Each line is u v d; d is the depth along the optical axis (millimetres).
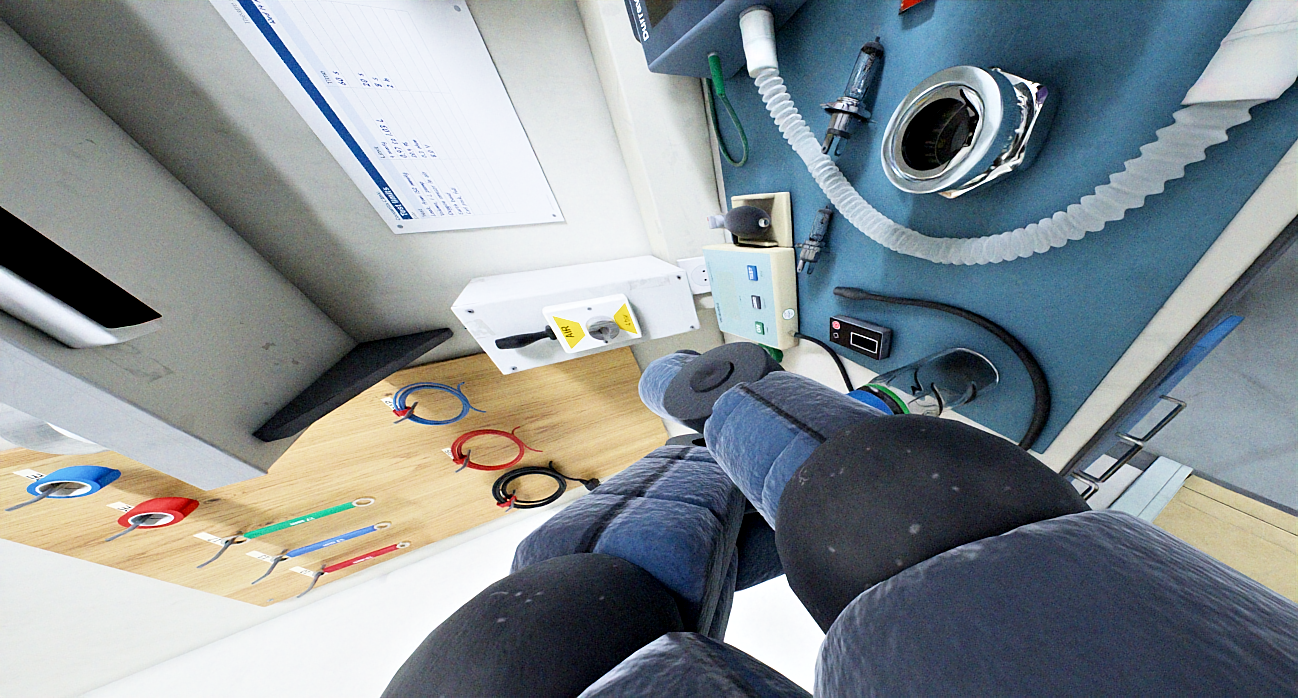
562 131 489
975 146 179
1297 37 114
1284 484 754
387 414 559
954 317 290
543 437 728
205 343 306
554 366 655
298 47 349
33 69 282
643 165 476
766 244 431
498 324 414
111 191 294
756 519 66
